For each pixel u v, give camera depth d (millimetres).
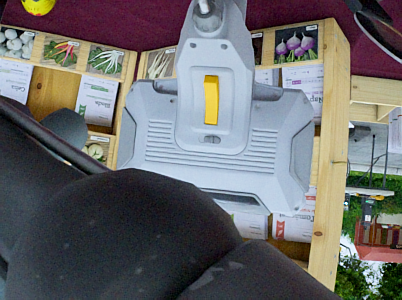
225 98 289
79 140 116
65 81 691
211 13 230
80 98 681
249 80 279
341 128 480
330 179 440
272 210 292
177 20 542
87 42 651
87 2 509
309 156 290
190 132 299
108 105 700
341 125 480
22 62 612
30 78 653
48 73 680
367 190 3556
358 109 767
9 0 511
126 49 678
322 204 430
